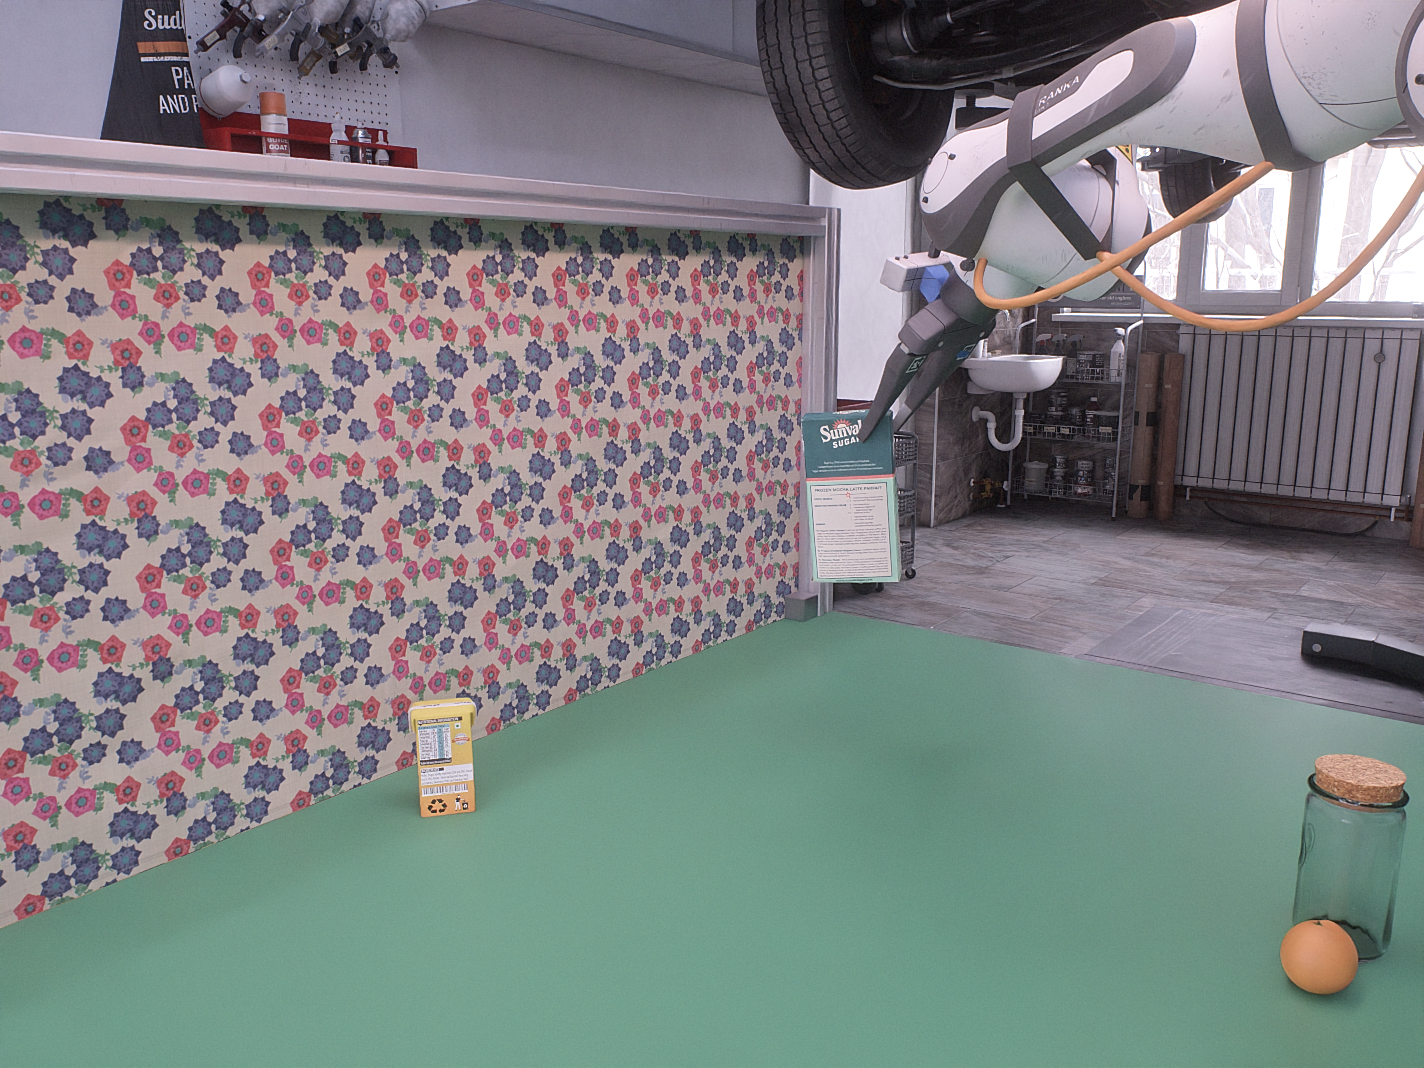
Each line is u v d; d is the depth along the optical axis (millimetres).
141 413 979
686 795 1182
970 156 867
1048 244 889
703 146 4469
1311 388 6131
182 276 992
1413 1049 790
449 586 1268
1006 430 7047
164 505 1005
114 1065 775
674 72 4185
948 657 1616
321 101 3142
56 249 910
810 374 1752
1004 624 4598
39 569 930
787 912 963
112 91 2670
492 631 1326
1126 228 894
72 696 963
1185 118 732
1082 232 865
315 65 3114
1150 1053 786
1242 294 6454
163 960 895
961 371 6460
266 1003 842
